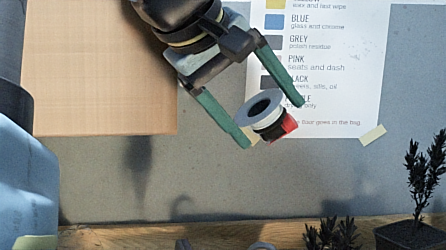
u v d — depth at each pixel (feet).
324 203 4.020
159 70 2.586
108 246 3.822
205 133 3.804
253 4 3.618
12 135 0.737
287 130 2.645
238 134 2.604
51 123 2.595
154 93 2.610
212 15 2.261
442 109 3.937
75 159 3.756
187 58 2.342
